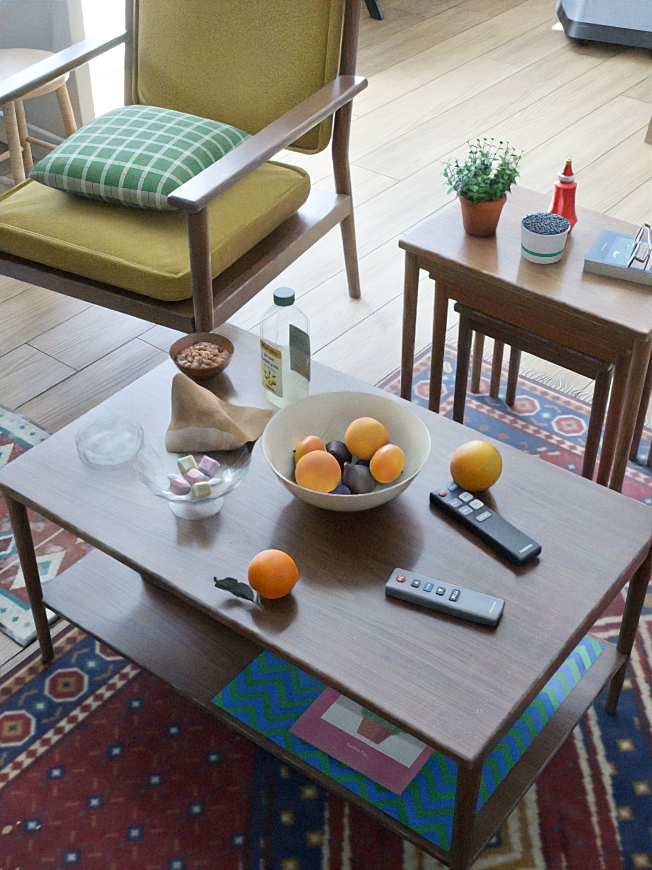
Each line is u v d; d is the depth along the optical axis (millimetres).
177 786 1916
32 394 2765
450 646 1582
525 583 1674
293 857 1816
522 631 1603
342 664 1557
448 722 1483
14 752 1967
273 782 1923
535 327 2245
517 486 1838
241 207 2604
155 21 2844
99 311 3047
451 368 2839
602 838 1843
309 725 1820
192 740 1988
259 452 1901
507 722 1497
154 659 1929
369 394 1864
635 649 2147
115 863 1807
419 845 1668
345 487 1774
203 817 1871
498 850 1826
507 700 1511
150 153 2517
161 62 2879
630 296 2105
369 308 3062
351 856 1818
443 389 2772
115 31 2926
